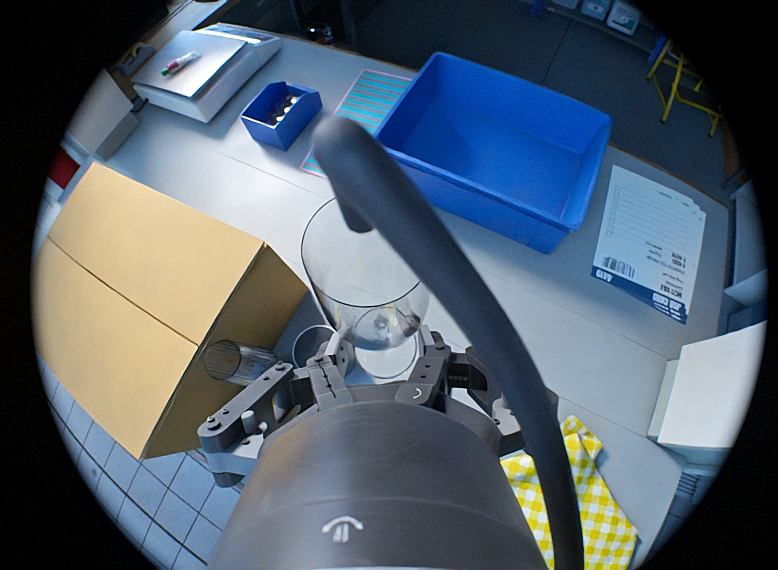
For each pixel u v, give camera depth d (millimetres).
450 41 2211
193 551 1245
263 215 671
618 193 661
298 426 76
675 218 639
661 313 576
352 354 531
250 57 766
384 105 755
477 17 2311
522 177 676
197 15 1049
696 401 412
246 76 786
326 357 166
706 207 648
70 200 469
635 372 544
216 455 109
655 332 565
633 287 593
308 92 737
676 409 447
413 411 76
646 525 459
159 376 372
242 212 675
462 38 2221
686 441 394
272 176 702
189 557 1234
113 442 1403
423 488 53
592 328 573
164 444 379
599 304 587
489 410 144
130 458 1379
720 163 1830
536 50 2168
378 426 68
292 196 683
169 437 384
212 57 722
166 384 369
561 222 510
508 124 722
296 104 676
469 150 702
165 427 370
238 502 64
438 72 689
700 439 369
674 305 579
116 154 755
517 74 2081
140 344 385
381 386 135
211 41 747
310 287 616
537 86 610
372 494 51
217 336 408
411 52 2178
